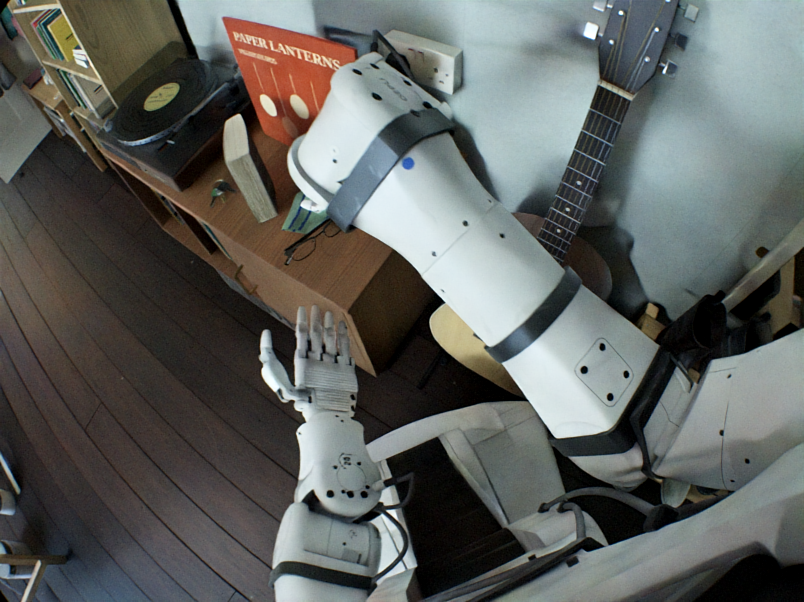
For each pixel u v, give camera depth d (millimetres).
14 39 1362
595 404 276
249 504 1155
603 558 138
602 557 141
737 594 63
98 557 1047
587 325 289
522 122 735
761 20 314
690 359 674
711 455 208
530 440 852
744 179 520
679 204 654
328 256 761
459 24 621
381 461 813
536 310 285
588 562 147
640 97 543
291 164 322
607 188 739
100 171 1763
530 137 754
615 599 101
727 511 89
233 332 1382
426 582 379
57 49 953
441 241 294
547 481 814
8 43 1337
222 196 826
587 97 606
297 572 339
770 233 552
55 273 1527
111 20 760
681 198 642
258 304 1373
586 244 758
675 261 766
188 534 1109
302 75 630
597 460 305
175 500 1153
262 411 1273
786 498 63
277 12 796
